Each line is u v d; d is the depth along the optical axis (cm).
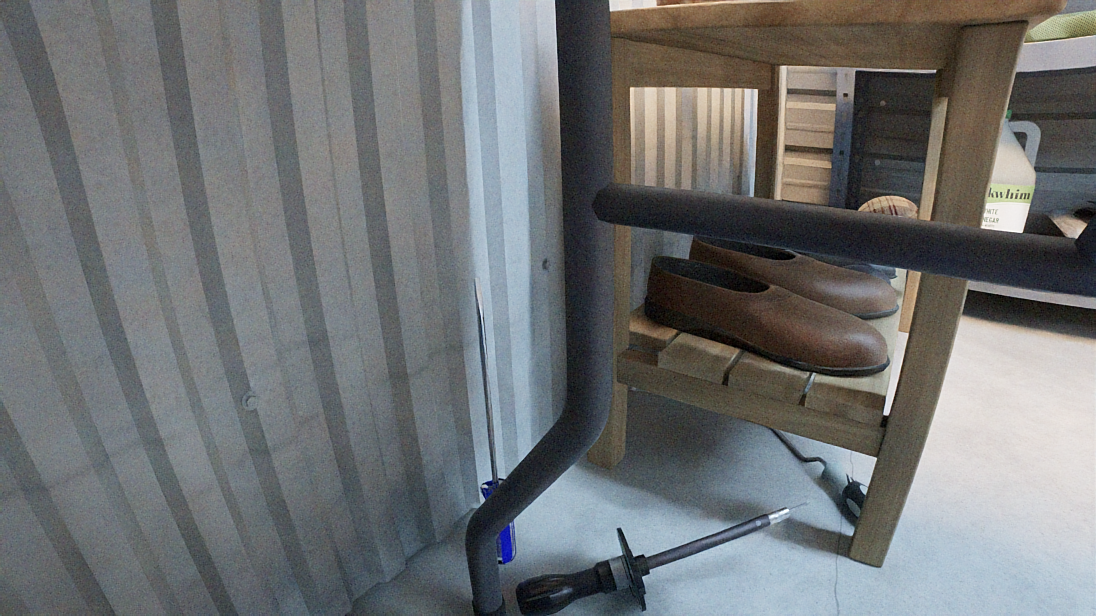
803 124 135.0
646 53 55.3
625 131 52.7
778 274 63.8
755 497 58.4
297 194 35.7
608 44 22.6
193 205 30.5
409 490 51.1
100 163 25.1
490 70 47.7
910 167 122.5
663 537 54.3
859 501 51.8
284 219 36.2
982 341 87.6
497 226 52.9
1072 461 56.9
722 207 21.0
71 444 26.0
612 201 24.0
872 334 47.9
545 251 59.4
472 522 39.2
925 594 42.9
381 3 37.0
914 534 49.6
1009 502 51.8
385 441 47.6
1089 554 45.3
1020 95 102.0
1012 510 50.8
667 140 80.8
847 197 131.9
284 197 35.7
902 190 124.0
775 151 101.4
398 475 49.6
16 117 22.7
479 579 41.5
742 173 113.9
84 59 23.4
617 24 45.9
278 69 32.7
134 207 27.0
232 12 29.9
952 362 81.6
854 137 125.9
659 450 68.3
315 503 40.9
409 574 51.3
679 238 91.7
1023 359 80.4
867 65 79.4
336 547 44.7
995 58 30.4
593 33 22.0
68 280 25.8
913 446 41.4
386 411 47.1
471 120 48.6
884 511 44.6
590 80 22.6
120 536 28.8
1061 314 96.0
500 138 50.2
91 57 23.7
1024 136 103.7
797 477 60.6
